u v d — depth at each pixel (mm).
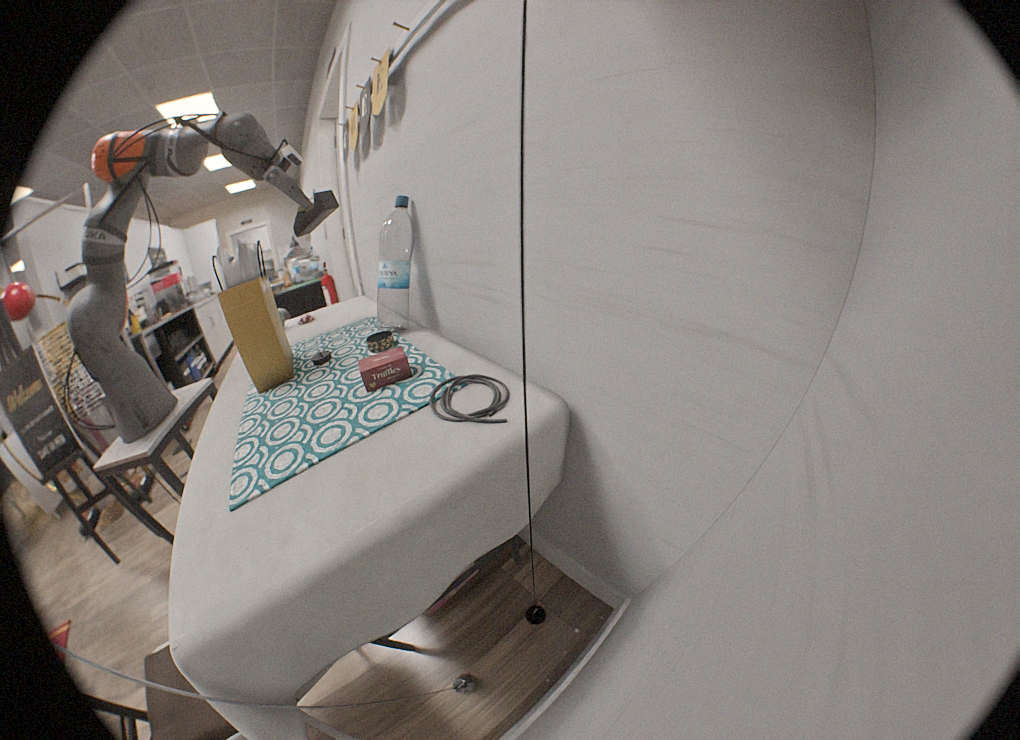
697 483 311
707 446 284
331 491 223
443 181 413
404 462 273
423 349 527
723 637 104
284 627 113
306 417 316
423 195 475
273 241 3883
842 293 132
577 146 238
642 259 256
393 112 429
